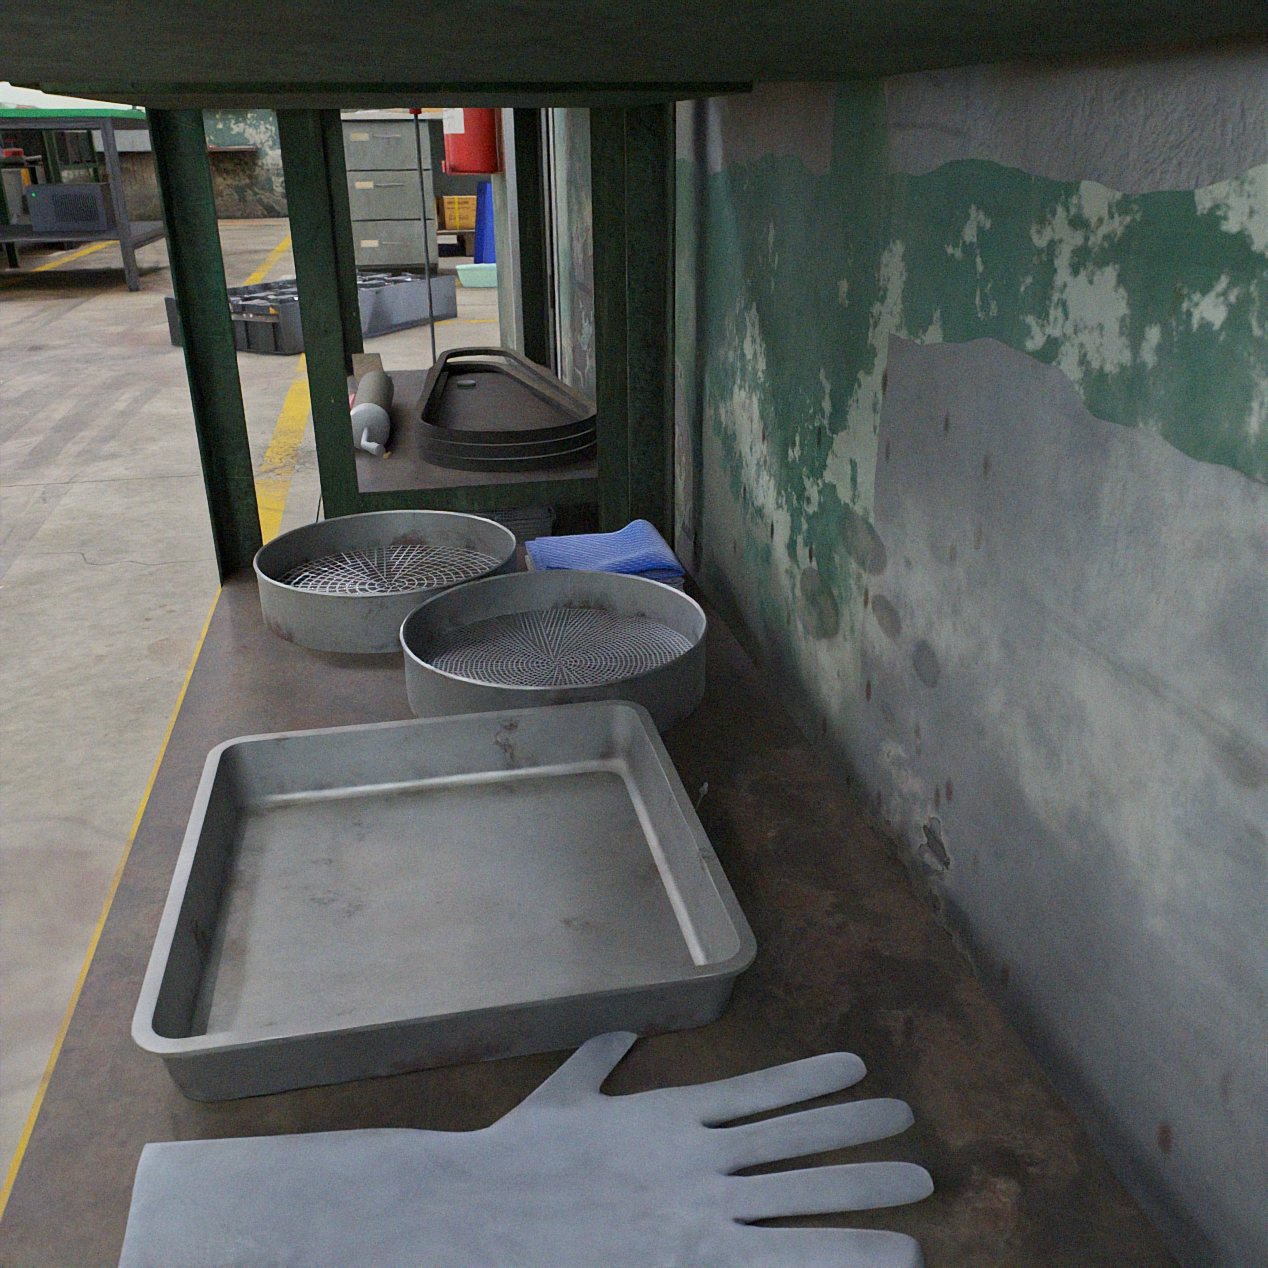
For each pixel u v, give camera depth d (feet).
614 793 2.801
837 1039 2.044
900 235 2.499
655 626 3.601
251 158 33.200
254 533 4.280
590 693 2.940
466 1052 1.960
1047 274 1.952
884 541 2.727
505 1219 1.658
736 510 3.949
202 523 6.991
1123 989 1.914
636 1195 1.700
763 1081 1.909
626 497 4.979
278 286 14.019
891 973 2.203
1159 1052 1.831
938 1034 2.053
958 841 2.476
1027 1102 1.908
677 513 4.832
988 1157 1.806
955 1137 1.843
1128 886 1.874
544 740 2.877
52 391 10.711
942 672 2.482
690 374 4.412
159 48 1.152
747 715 3.187
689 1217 1.665
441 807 2.749
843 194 2.789
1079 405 1.893
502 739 2.854
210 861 2.396
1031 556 2.082
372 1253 1.612
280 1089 1.916
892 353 2.592
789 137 3.123
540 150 6.811
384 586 4.127
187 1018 2.038
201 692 3.348
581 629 3.584
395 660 3.542
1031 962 2.210
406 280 14.418
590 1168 1.745
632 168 4.059
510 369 6.658
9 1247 1.674
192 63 1.384
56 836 3.859
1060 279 1.915
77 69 1.480
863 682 2.936
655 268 4.205
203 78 1.726
